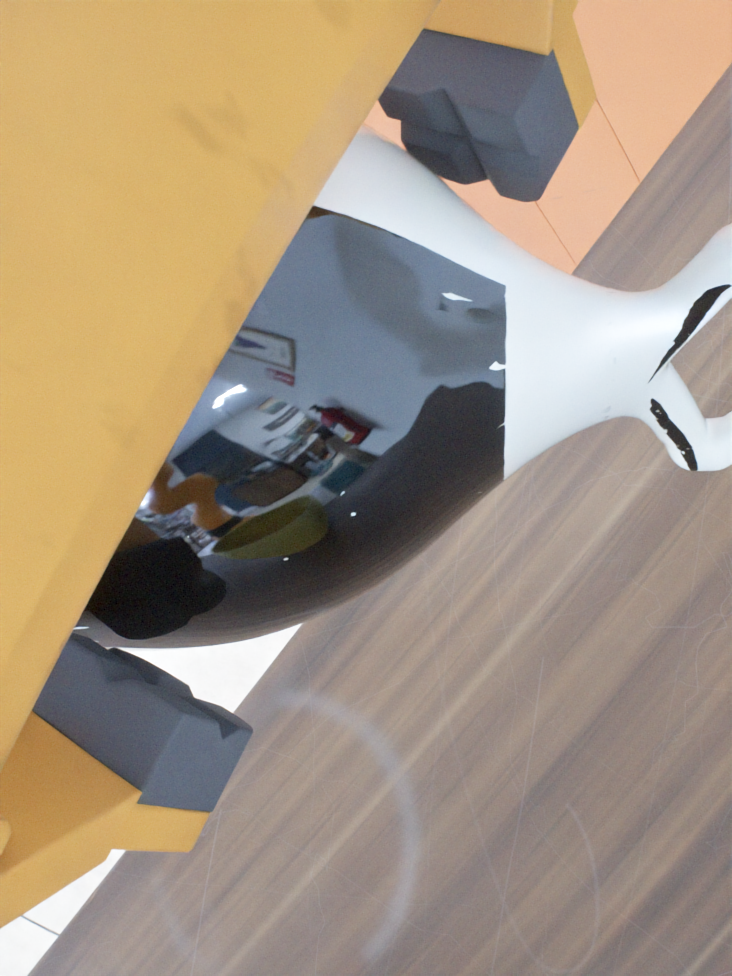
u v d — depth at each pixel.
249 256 0.062
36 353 0.051
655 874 0.199
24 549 0.055
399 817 0.231
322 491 0.100
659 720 0.211
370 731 0.242
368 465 0.101
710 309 0.106
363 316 0.097
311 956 0.227
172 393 0.061
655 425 0.125
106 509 0.060
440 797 0.228
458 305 0.103
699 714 0.207
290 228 0.065
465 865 0.219
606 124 0.945
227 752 0.103
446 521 0.115
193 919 0.245
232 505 0.097
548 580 0.235
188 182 0.055
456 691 0.236
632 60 0.842
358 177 0.101
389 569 0.115
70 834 0.083
